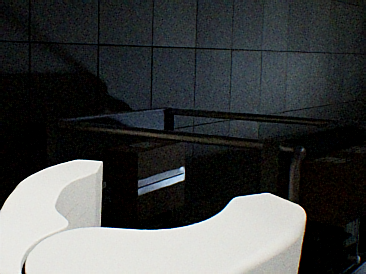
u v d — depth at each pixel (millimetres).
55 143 1779
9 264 173
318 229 1557
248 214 211
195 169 2759
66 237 188
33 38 1917
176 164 2080
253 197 233
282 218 214
